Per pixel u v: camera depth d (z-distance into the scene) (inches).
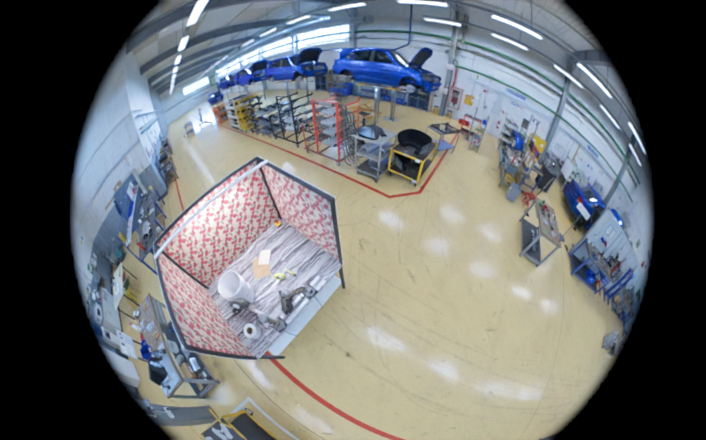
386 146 161.52
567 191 152.61
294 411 52.98
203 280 62.92
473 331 84.06
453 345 80.08
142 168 108.41
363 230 134.46
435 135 254.48
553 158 205.47
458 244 127.01
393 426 49.22
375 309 97.28
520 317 83.59
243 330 56.74
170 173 182.63
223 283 59.39
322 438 42.20
